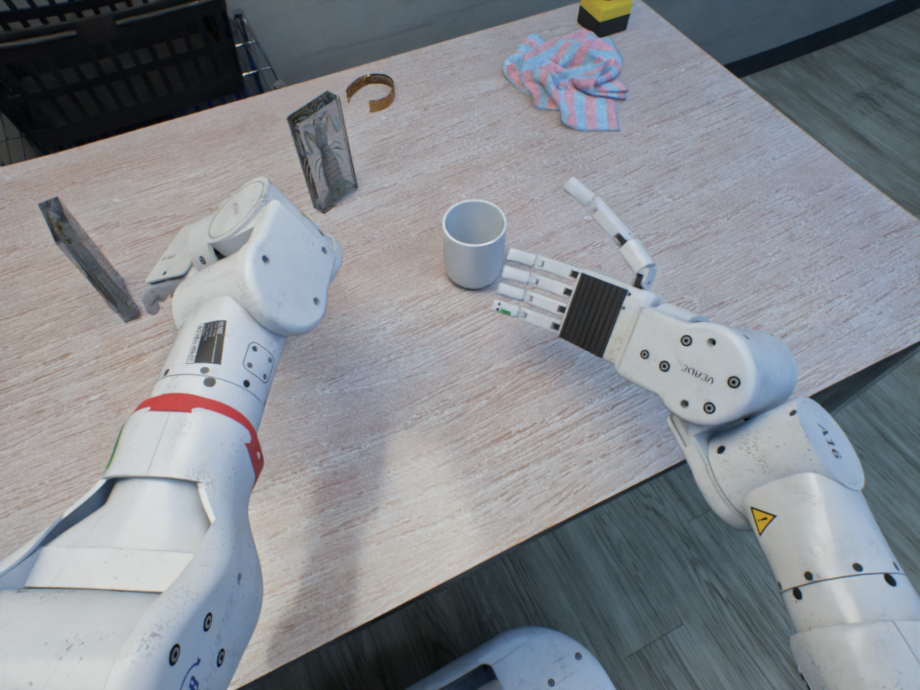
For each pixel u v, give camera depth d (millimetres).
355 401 706
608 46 1020
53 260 829
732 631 1275
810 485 416
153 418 376
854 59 2342
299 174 916
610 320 565
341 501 642
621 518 1405
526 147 942
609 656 1253
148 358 742
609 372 723
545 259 622
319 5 1378
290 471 661
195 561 315
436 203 880
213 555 323
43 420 699
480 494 644
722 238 835
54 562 329
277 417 696
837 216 854
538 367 728
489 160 928
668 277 799
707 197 877
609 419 689
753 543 1372
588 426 685
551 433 681
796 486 422
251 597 358
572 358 734
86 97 1154
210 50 1071
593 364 729
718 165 913
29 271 819
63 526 358
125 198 892
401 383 718
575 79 989
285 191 896
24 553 323
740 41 2136
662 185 892
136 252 835
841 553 390
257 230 454
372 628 1287
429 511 635
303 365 734
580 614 1297
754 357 435
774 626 1279
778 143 938
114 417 700
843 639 366
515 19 1643
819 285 789
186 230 631
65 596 291
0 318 778
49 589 305
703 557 1357
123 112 1087
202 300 451
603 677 906
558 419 690
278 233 460
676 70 1042
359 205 880
